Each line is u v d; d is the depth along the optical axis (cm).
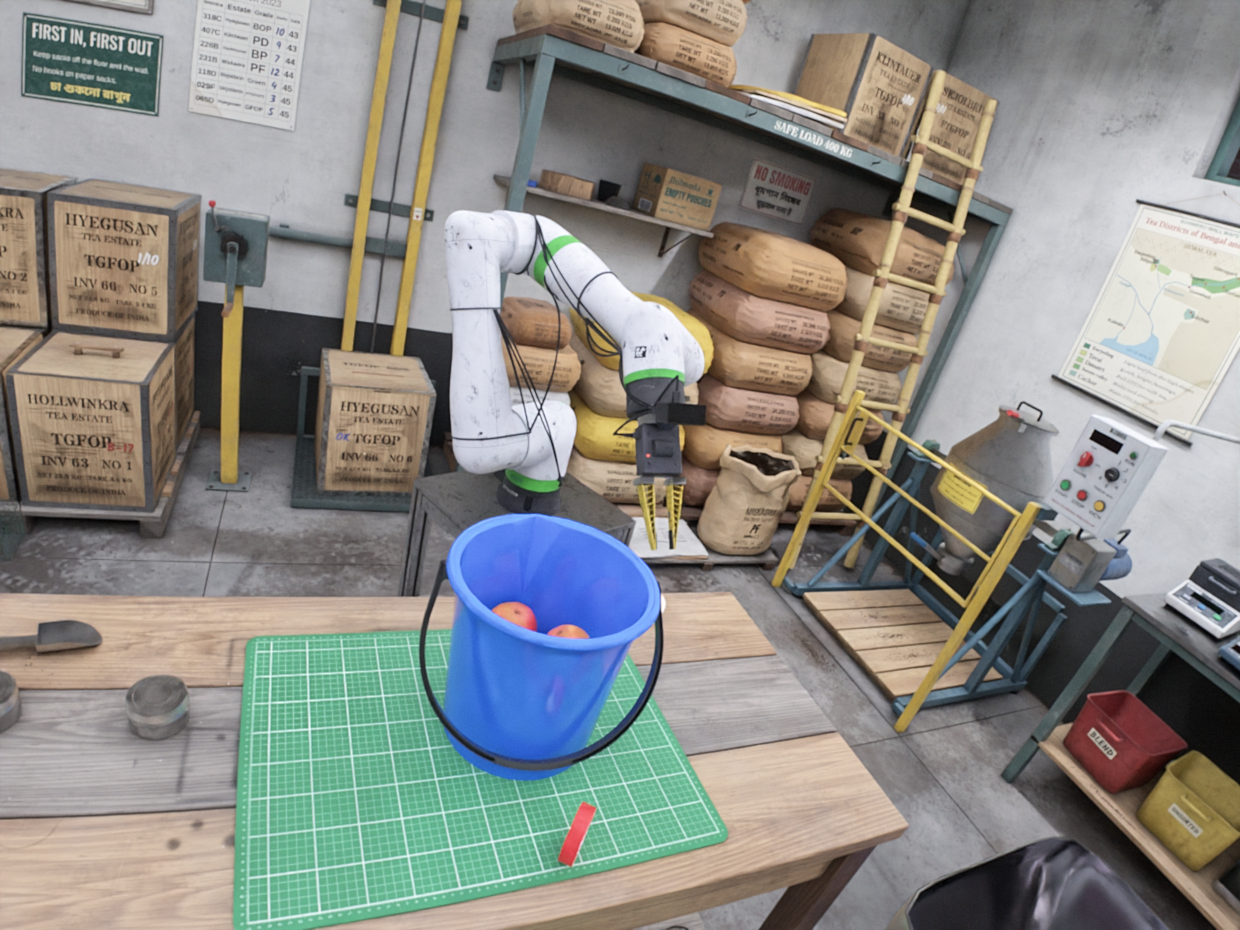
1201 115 224.3
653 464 109.3
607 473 301.7
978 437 251.8
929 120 258.6
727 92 228.8
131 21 213.7
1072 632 268.4
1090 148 266.9
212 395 292.3
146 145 235.9
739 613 135.4
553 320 268.3
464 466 135.1
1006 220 302.7
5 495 198.0
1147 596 199.6
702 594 138.1
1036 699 279.1
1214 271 222.2
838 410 297.0
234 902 62.4
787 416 320.2
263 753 78.7
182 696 77.4
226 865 65.7
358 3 238.5
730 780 95.7
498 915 69.7
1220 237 219.9
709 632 127.0
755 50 300.4
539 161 293.6
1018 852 67.8
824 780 100.2
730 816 89.9
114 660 83.8
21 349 196.9
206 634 92.8
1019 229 299.4
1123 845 209.7
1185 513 230.8
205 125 240.4
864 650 272.8
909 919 56.4
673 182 291.6
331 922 63.7
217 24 224.6
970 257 324.4
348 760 81.5
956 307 324.2
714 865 82.3
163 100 230.7
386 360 284.9
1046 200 286.7
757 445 325.1
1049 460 242.1
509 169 290.8
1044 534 283.4
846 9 304.1
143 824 66.4
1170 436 237.2
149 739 75.6
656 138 306.4
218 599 99.6
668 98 286.0
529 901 72.1
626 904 75.3
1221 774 189.1
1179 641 178.9
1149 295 244.7
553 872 75.7
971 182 278.6
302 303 287.6
